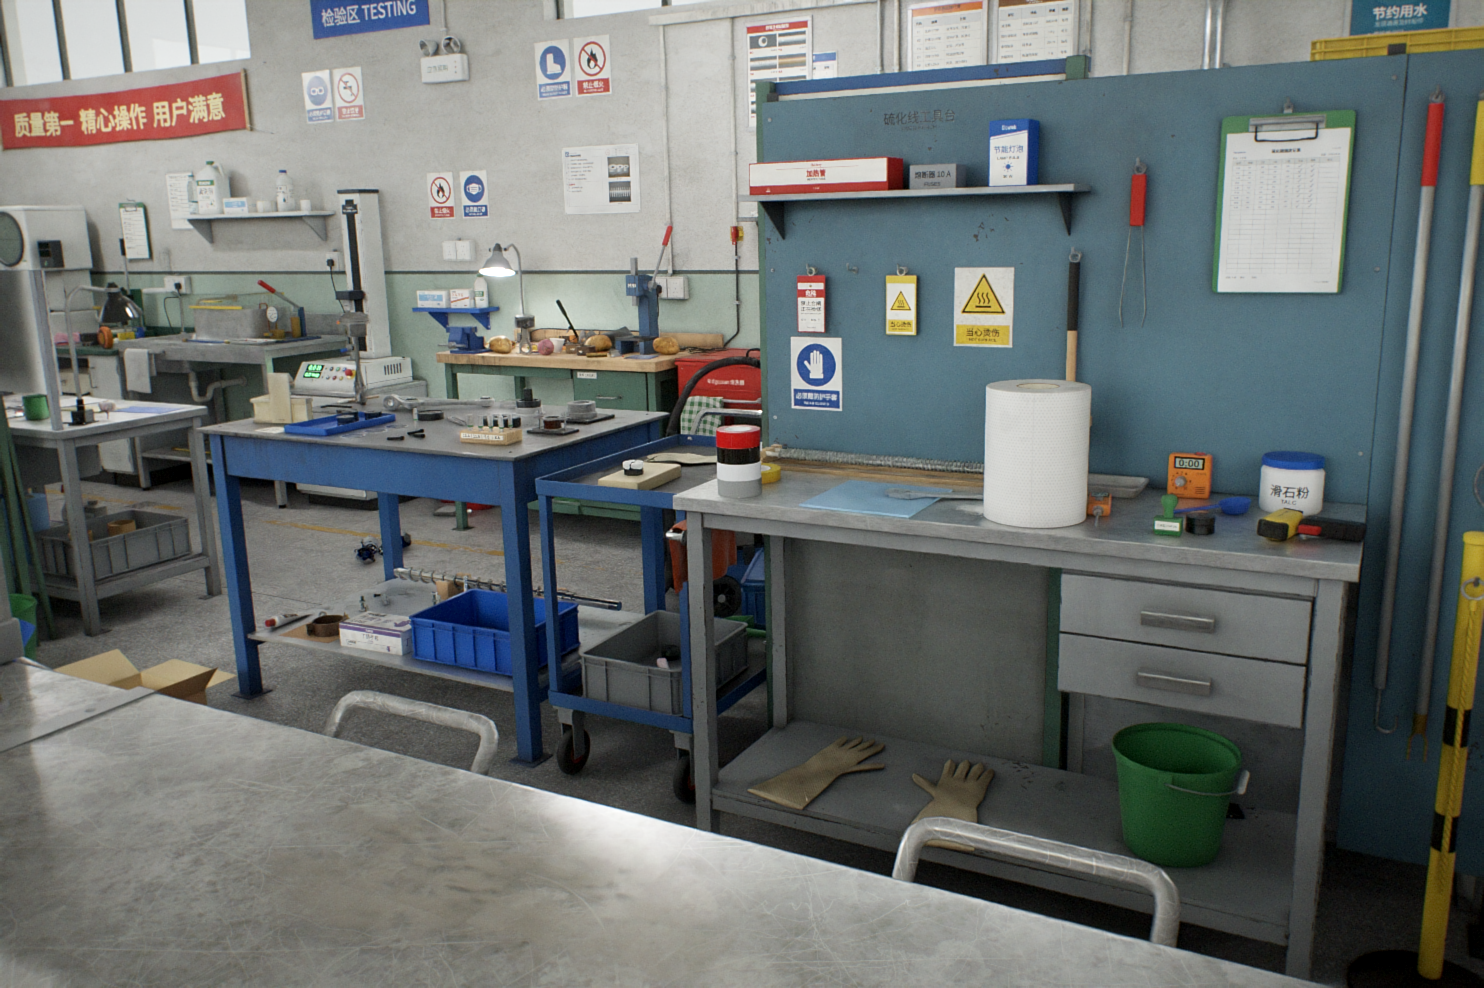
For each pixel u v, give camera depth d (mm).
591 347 5288
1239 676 2085
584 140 5656
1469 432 2219
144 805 639
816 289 2755
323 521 5989
